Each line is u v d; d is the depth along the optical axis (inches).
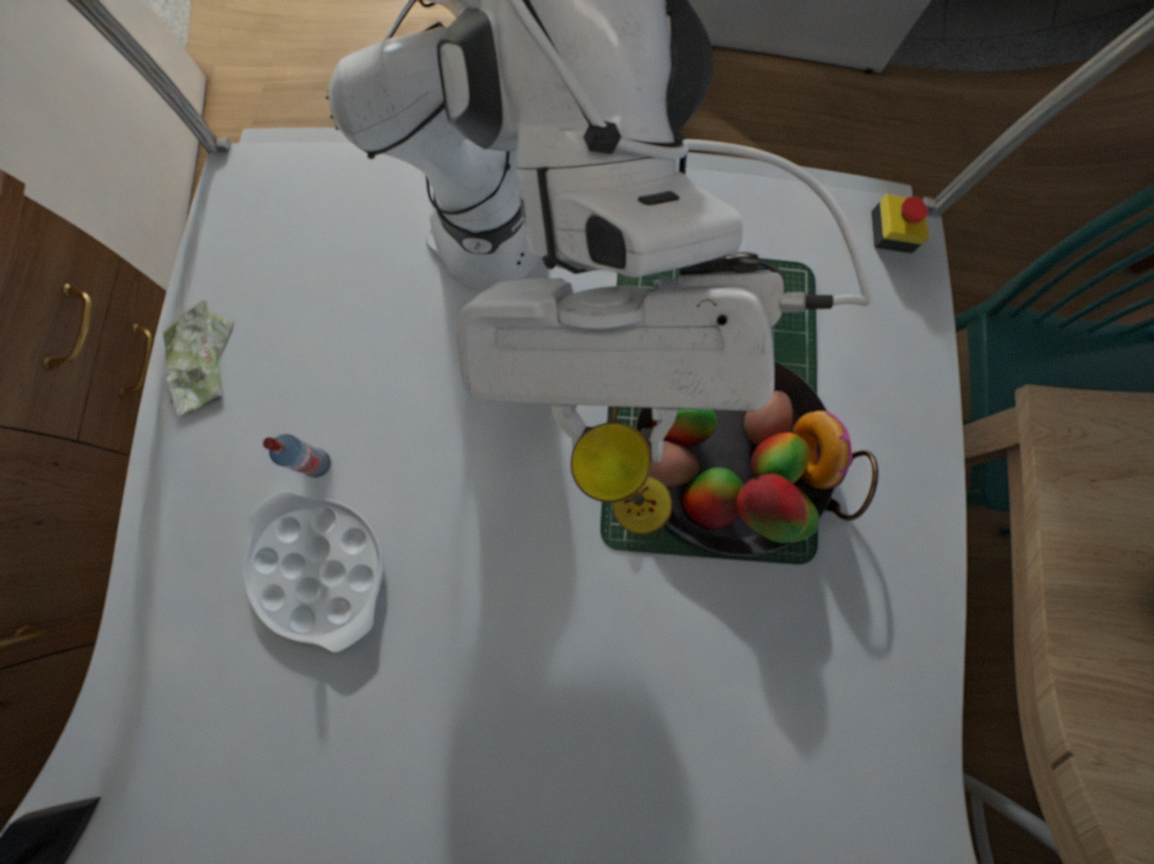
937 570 32.85
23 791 38.24
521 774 29.93
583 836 29.40
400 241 35.43
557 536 32.38
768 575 32.44
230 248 34.95
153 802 28.74
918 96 72.82
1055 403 33.25
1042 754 32.36
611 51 10.75
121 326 41.37
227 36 70.36
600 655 31.26
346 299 34.57
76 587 38.37
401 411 33.39
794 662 31.58
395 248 35.33
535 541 32.28
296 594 30.69
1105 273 40.98
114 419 41.41
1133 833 28.90
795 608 32.15
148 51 59.36
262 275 34.67
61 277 35.78
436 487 32.64
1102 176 71.34
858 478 33.72
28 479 34.56
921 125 71.83
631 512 20.39
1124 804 29.10
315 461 30.39
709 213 11.38
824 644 31.82
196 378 32.62
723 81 71.41
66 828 28.17
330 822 28.92
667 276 35.58
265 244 35.08
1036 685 30.87
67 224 36.09
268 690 30.14
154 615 30.55
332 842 28.71
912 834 29.90
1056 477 32.32
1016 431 35.12
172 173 61.27
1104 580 31.23
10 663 35.36
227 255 34.86
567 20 10.46
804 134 70.35
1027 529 32.56
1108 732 29.67
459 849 28.98
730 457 33.46
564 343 14.94
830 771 30.47
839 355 35.14
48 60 49.14
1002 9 75.86
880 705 31.25
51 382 35.49
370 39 70.89
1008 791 56.30
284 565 31.13
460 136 22.97
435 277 35.06
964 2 76.05
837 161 69.79
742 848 29.51
